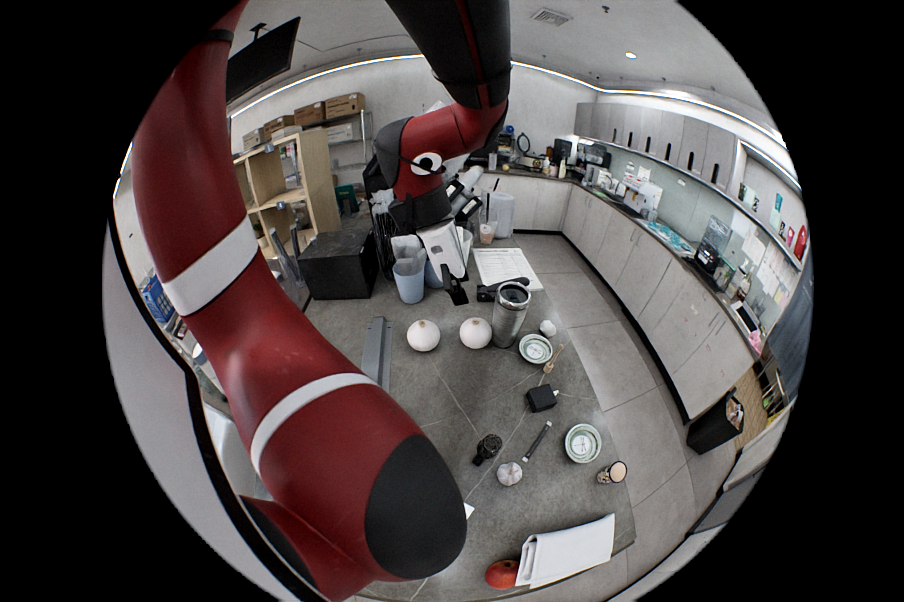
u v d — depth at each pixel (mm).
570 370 533
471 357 572
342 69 1948
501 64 131
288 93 1924
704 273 941
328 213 989
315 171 799
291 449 71
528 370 540
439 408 460
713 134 612
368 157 3007
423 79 2313
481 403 472
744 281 702
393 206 348
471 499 300
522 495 300
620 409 1187
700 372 883
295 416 85
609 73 1678
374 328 600
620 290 1980
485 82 148
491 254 961
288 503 53
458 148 284
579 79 2045
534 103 2629
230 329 103
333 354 151
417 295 700
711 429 563
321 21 668
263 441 69
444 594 110
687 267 1089
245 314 115
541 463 353
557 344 603
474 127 247
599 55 1275
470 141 272
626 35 594
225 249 93
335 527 52
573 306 2039
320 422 88
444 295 755
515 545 209
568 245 3033
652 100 1380
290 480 60
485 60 121
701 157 882
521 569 133
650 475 716
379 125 2704
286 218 1001
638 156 2054
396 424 114
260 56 475
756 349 378
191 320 76
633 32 486
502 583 115
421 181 311
